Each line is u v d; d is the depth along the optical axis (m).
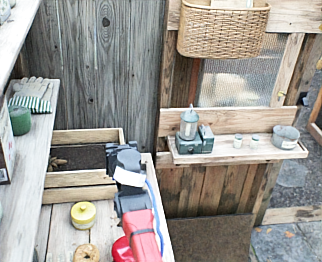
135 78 1.498
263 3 1.303
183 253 2.017
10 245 0.724
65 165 1.400
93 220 1.239
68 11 1.299
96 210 1.315
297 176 2.900
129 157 0.808
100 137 1.503
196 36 1.249
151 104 1.585
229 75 1.756
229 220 2.007
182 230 1.970
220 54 1.291
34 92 1.192
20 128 1.016
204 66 1.704
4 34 0.827
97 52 1.406
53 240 1.191
